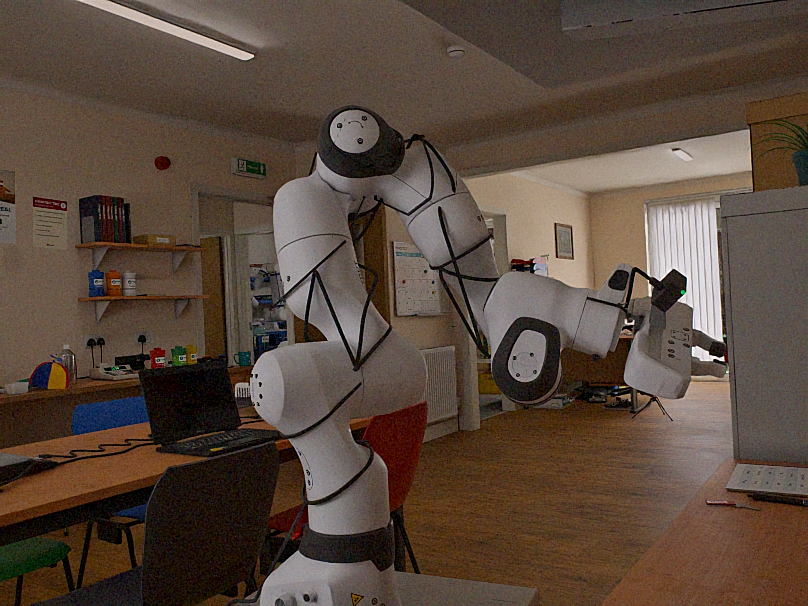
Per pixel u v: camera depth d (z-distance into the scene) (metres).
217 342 7.811
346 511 0.891
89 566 3.173
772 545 0.988
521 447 5.339
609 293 0.937
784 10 0.236
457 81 4.465
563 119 5.521
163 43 3.624
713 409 6.669
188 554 1.526
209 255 7.854
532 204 7.841
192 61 3.896
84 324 4.314
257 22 3.422
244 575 1.712
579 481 4.247
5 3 3.093
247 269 7.862
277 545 2.111
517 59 0.335
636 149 5.365
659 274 9.029
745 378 1.524
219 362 2.270
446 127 5.591
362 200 1.027
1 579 1.902
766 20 0.302
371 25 3.525
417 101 4.853
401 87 4.530
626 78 4.572
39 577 3.064
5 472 1.693
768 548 0.977
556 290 0.947
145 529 1.423
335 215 0.979
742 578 0.878
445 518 3.633
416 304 5.745
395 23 3.515
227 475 1.569
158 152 4.823
